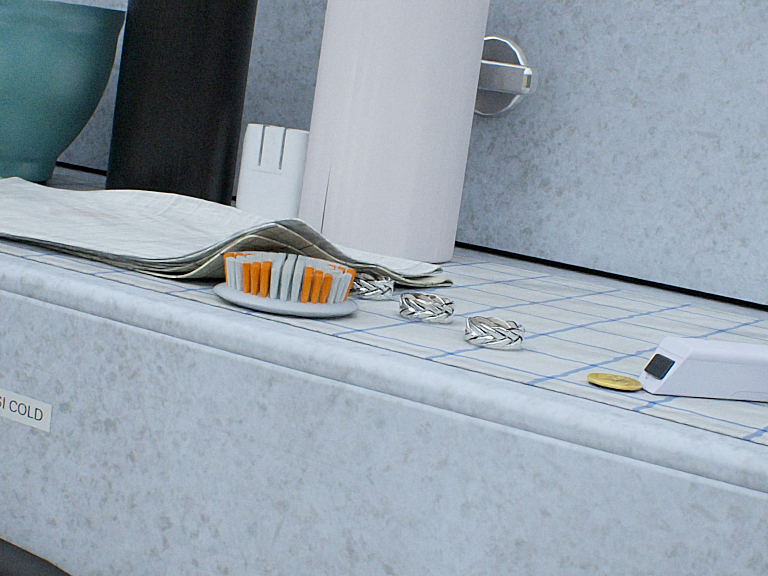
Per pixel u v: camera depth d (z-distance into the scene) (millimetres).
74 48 818
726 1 766
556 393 483
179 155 811
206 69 807
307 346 512
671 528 448
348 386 504
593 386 499
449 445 485
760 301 767
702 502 442
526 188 832
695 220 783
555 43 817
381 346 518
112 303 554
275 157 821
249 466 526
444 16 728
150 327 546
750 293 770
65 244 618
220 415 531
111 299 555
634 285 800
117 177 823
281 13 907
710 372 499
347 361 504
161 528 548
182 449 541
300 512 516
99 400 560
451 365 505
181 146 810
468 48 742
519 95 827
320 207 751
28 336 577
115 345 554
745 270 771
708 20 772
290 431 516
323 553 512
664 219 792
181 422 540
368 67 730
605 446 457
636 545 454
